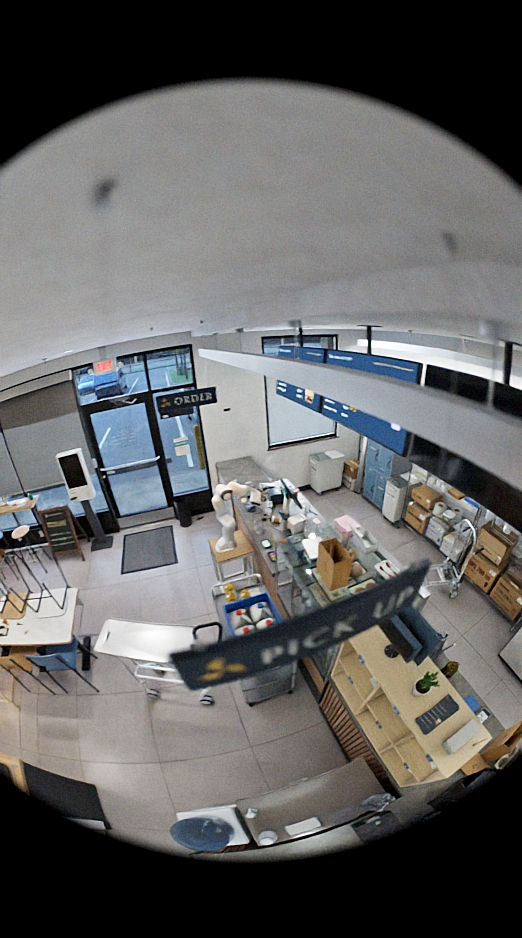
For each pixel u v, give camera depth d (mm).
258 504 2837
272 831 511
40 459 3602
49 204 105
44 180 70
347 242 309
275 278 596
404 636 914
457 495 2913
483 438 411
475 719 587
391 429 1600
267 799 753
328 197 175
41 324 587
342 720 1460
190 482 5918
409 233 231
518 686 1293
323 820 549
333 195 169
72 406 3495
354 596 399
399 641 945
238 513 3610
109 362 3282
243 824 597
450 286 332
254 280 609
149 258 330
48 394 3304
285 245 339
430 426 540
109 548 4131
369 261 400
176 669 335
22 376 3043
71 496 3741
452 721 639
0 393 2944
